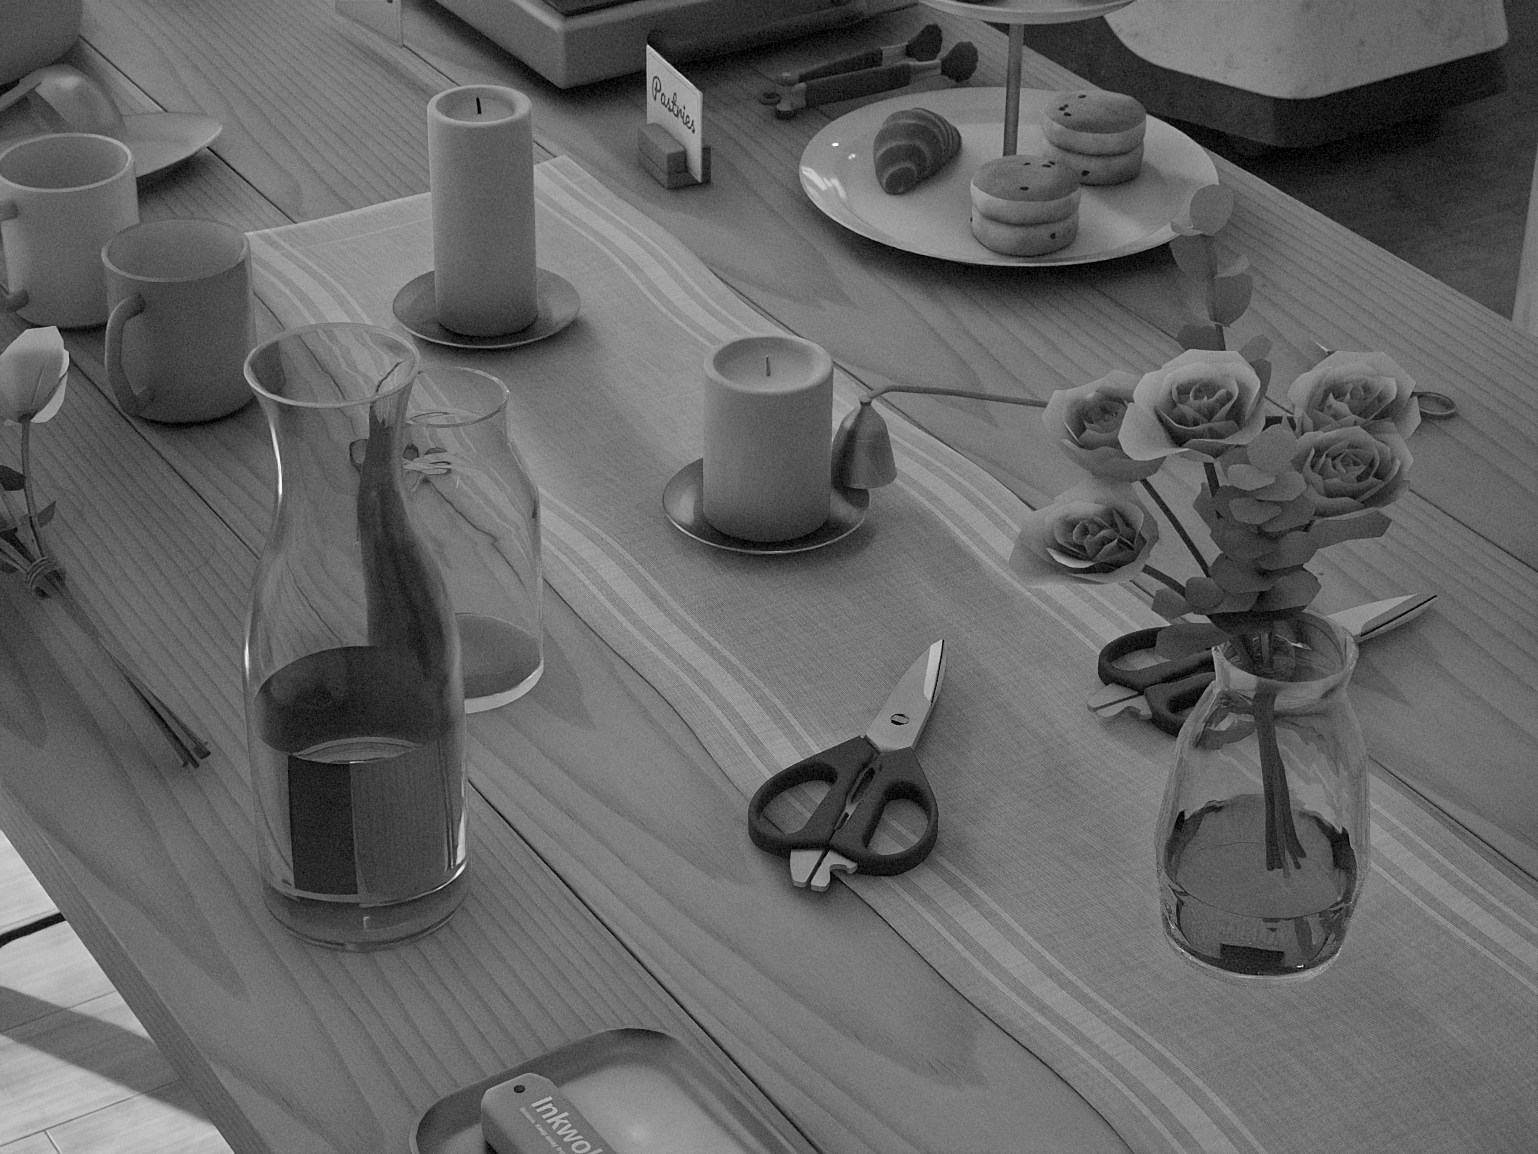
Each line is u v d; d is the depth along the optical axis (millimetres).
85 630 1579
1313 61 3813
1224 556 1304
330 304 1955
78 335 1921
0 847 2738
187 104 2208
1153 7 3883
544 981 1415
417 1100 1348
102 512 1748
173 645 1638
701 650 1638
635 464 1797
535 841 1501
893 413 1849
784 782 1529
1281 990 1415
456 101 1883
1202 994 1412
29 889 2689
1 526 1624
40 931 2642
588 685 1612
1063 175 2016
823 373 1691
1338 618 1655
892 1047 1380
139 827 1507
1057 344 1927
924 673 1607
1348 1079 1365
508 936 1441
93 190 1877
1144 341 1932
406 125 2183
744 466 1698
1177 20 3869
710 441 1708
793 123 2194
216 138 2122
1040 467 1802
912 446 1817
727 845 1501
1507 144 4000
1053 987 1414
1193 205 1296
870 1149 1326
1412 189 3885
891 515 1754
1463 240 3768
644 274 1995
